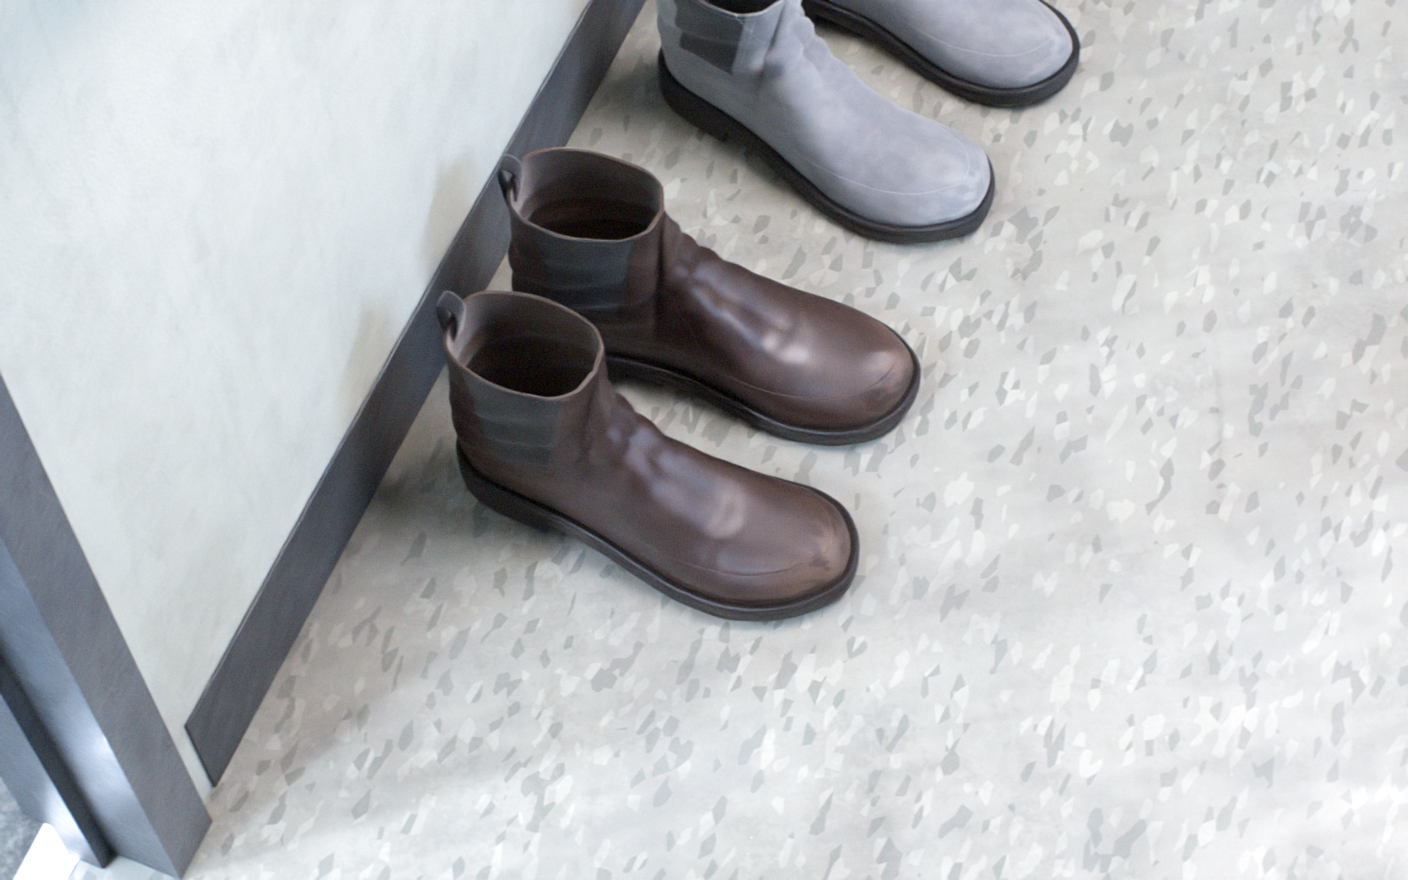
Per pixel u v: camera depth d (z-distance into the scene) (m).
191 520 1.798
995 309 2.148
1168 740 1.974
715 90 2.185
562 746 1.989
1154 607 2.023
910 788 1.964
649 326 2.065
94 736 1.756
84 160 1.503
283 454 1.908
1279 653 2.002
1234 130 2.220
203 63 1.597
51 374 1.549
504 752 1.989
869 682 2.004
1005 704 1.992
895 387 2.070
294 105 1.735
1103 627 2.018
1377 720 1.974
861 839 1.947
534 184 2.033
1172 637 2.012
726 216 2.197
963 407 2.108
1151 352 2.125
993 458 2.087
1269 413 2.096
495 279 2.178
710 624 2.031
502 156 1.980
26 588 1.579
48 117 1.449
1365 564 2.033
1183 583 2.032
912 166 2.154
